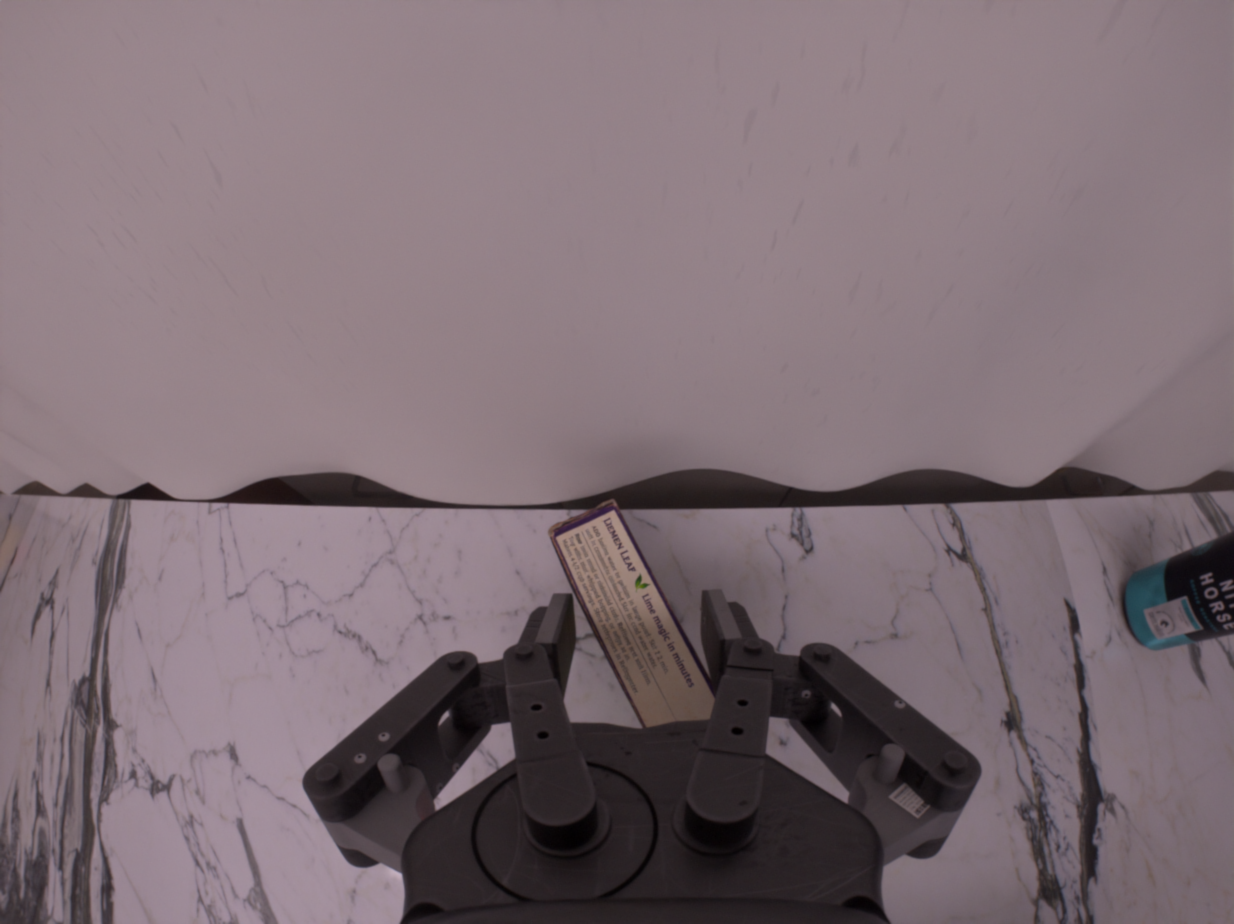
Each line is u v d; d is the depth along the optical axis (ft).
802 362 0.519
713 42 0.218
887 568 0.705
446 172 0.269
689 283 0.430
